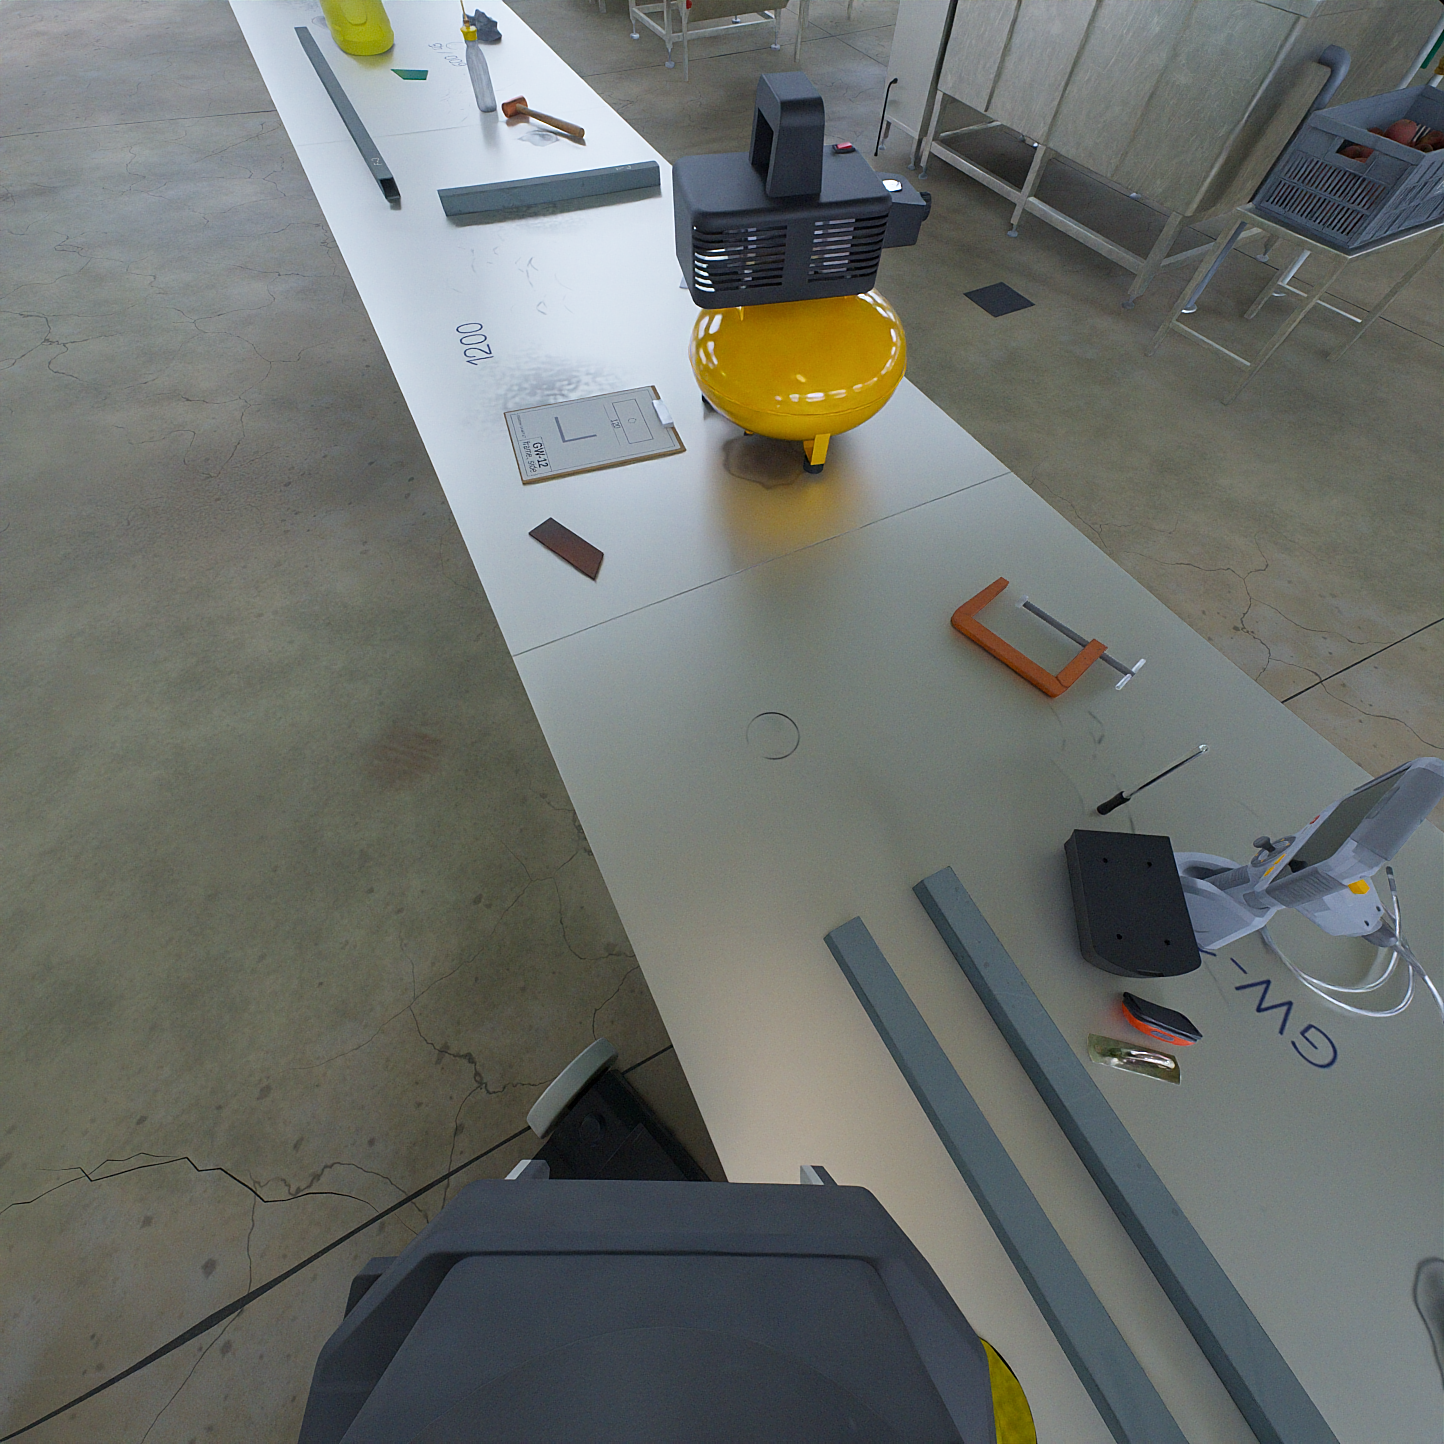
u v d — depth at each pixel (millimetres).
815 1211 125
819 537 1006
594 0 5207
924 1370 90
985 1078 616
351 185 1640
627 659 875
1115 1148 557
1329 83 2307
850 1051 627
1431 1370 523
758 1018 641
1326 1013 654
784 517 1029
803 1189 134
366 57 2104
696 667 869
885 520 1029
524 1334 92
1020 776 788
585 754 797
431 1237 112
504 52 2176
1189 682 867
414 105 1921
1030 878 720
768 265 853
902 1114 600
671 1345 63
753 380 952
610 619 913
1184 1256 523
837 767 792
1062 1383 513
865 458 1112
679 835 743
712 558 978
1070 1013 647
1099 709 842
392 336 1294
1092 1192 573
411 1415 79
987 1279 542
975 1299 535
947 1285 539
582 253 1493
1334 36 2265
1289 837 590
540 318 1341
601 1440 53
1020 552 994
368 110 1889
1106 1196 567
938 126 3468
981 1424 108
